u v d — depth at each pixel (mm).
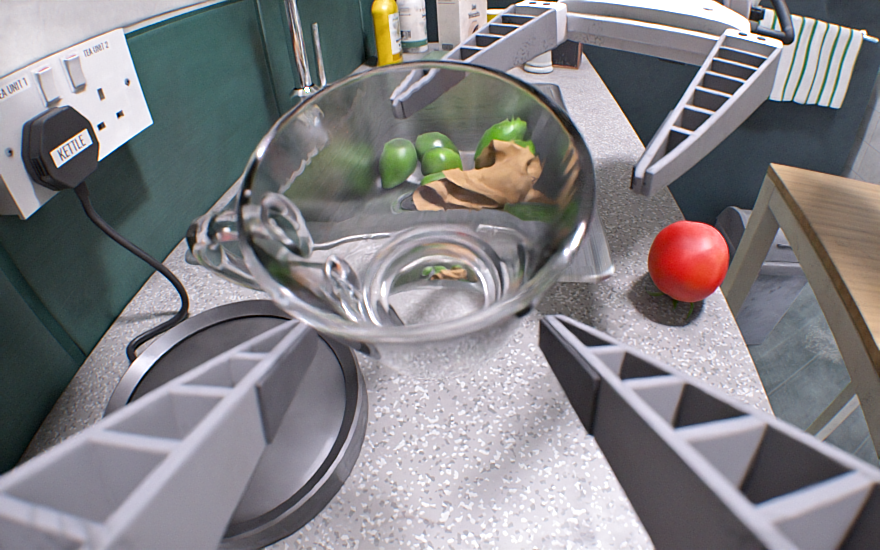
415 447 236
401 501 210
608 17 199
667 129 112
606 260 352
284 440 222
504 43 177
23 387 222
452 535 195
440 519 202
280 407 67
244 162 526
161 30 345
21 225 225
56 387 252
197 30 398
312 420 233
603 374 62
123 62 268
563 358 78
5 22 183
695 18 173
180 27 371
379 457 231
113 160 312
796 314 1440
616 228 394
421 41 983
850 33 829
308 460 213
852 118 1030
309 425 230
